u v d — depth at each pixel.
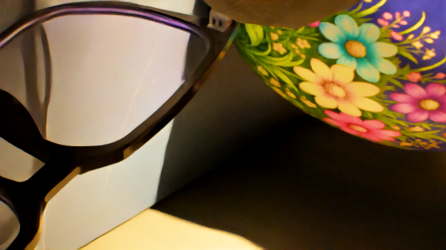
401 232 0.341
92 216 0.275
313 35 0.275
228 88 0.344
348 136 0.443
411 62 0.262
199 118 0.328
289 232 0.322
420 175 0.408
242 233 0.313
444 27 0.257
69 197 0.257
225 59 0.332
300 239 0.318
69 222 0.262
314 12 0.077
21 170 0.229
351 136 0.444
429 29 0.257
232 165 0.374
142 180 0.300
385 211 0.358
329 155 0.410
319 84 0.284
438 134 0.280
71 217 0.262
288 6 0.075
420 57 0.261
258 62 0.303
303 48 0.279
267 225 0.324
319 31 0.273
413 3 0.258
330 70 0.277
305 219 0.335
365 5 0.263
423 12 0.257
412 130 0.281
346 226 0.337
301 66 0.284
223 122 0.352
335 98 0.284
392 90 0.269
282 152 0.402
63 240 0.262
